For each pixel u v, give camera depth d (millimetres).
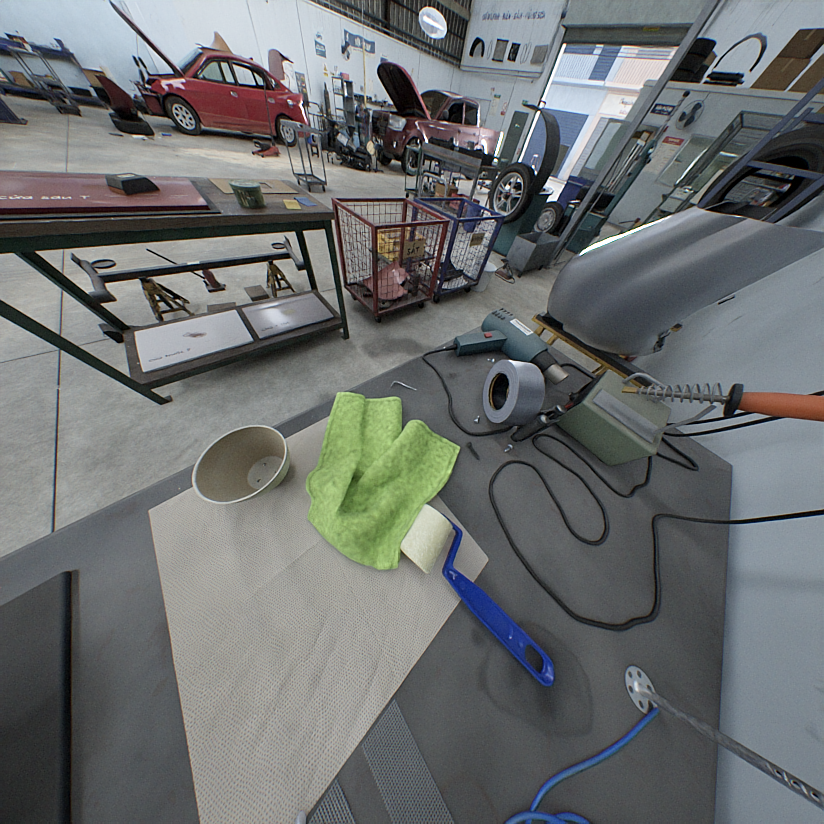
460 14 9234
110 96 4186
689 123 5203
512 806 182
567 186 4779
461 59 10367
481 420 419
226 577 237
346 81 7498
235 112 5591
